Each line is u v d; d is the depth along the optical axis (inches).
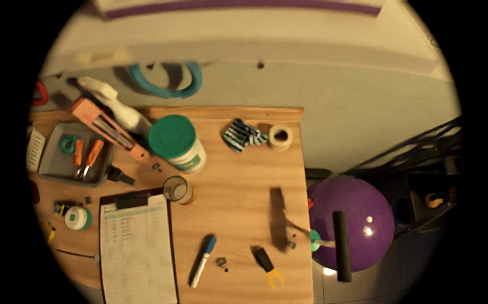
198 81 16.71
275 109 23.39
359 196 33.12
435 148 29.66
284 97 22.06
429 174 39.27
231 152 23.75
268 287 18.04
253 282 18.24
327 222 32.89
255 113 24.02
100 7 5.11
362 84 19.41
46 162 22.61
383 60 5.41
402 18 5.76
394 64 5.50
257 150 23.83
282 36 5.10
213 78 19.48
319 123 27.23
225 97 22.32
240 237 19.96
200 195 21.71
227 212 20.97
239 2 5.44
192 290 17.93
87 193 21.73
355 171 49.14
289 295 17.70
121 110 18.20
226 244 19.70
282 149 23.06
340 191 34.83
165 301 17.28
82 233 19.86
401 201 44.39
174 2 5.34
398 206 43.95
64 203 21.17
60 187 21.97
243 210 21.04
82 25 5.74
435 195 32.85
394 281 44.44
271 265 18.29
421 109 22.60
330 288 44.87
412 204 36.20
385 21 5.58
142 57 5.62
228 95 21.97
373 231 30.11
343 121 26.49
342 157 39.71
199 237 19.97
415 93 19.88
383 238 30.33
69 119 25.72
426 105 21.70
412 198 36.65
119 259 18.75
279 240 19.81
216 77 19.34
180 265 18.86
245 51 5.45
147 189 21.84
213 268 18.78
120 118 18.59
